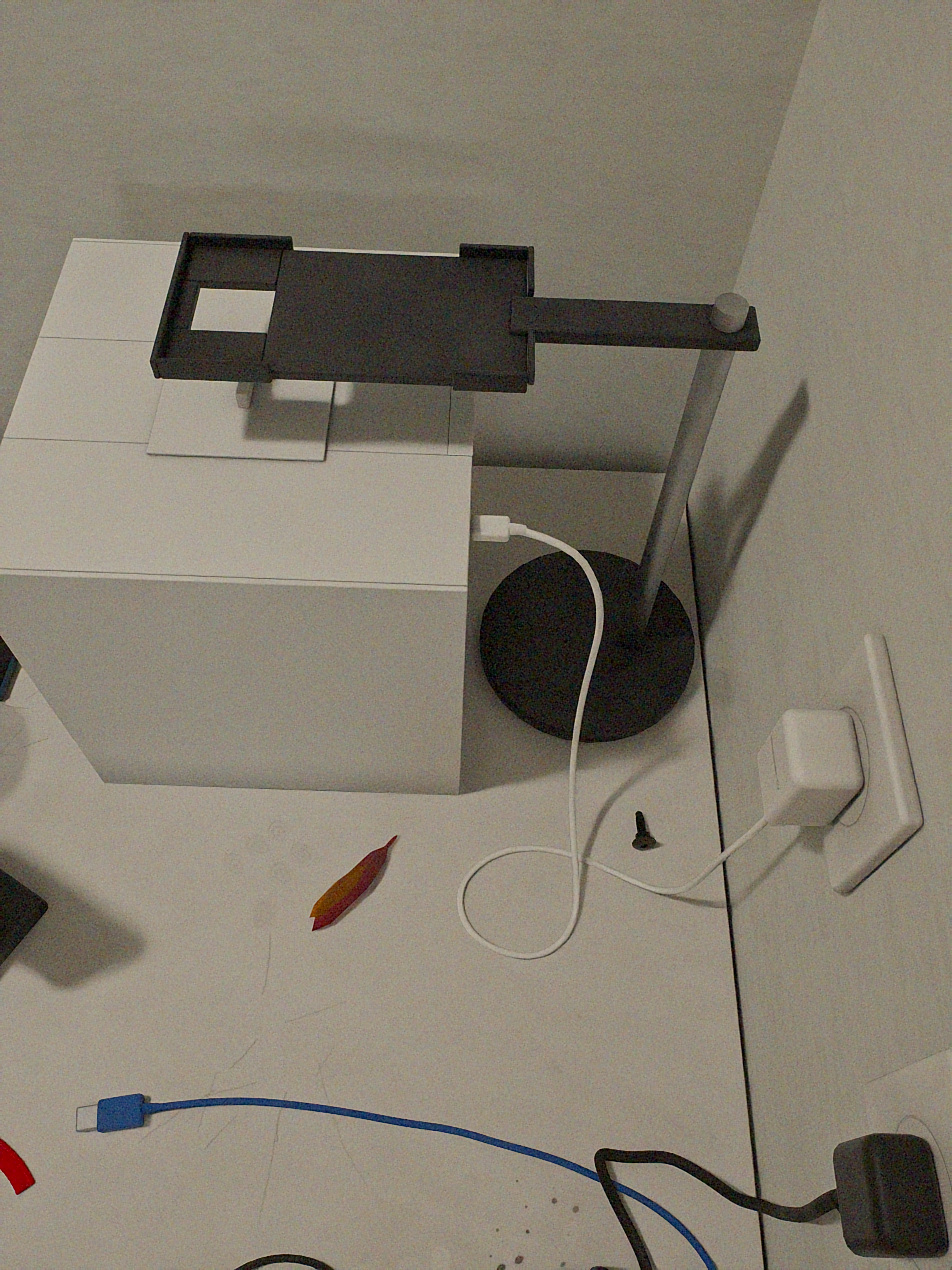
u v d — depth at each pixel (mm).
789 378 565
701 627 753
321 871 641
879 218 447
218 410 515
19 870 636
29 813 655
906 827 382
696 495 786
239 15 550
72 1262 530
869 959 428
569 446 833
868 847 411
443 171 626
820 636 501
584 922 630
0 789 663
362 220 657
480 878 642
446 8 544
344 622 491
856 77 480
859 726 424
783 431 573
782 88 577
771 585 584
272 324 470
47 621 497
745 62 565
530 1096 578
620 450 835
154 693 558
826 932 478
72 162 627
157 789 666
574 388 778
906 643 403
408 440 511
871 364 449
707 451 755
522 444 832
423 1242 539
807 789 414
